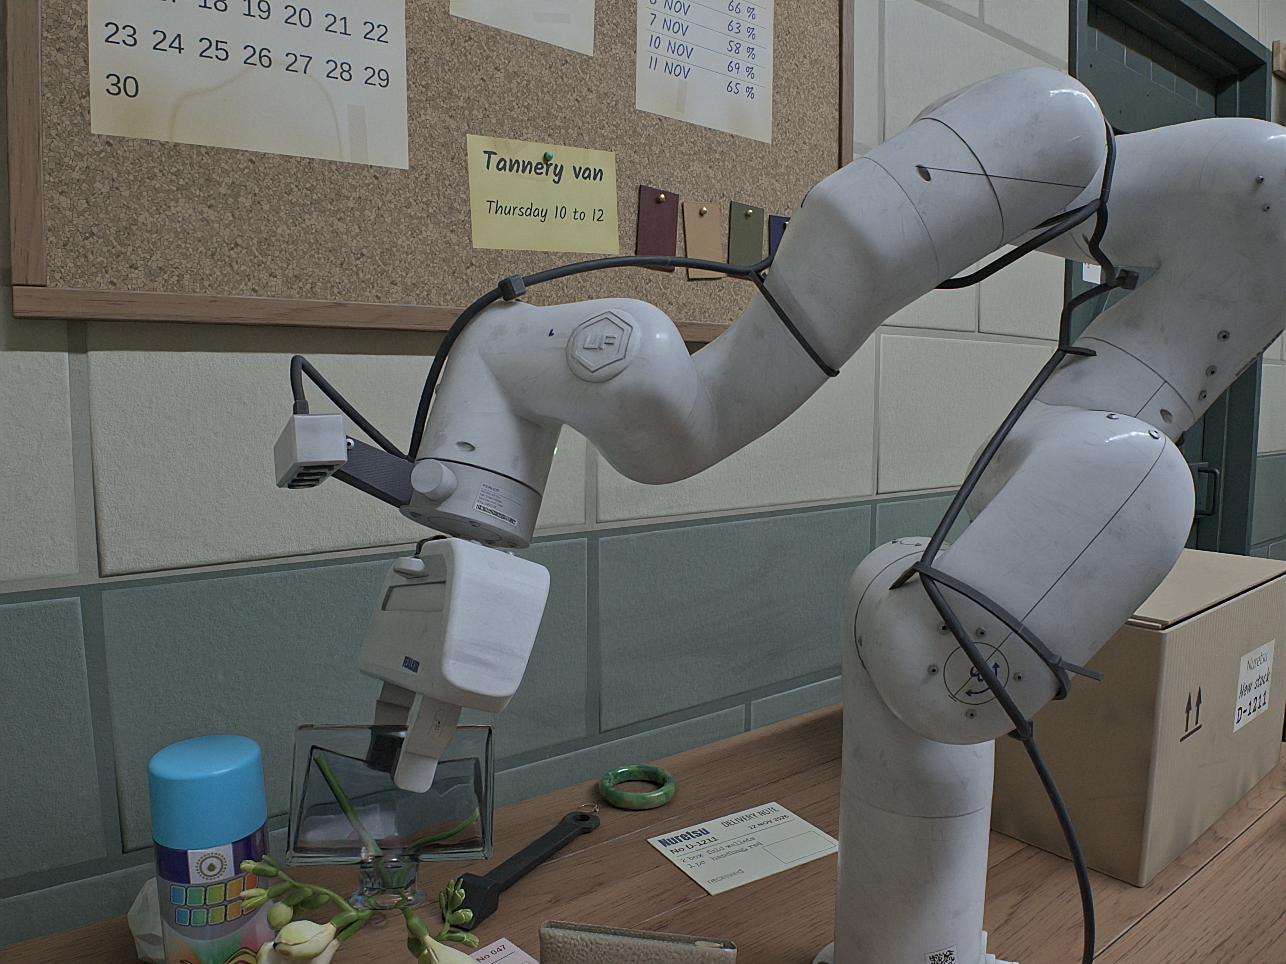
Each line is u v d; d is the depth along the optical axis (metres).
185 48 0.631
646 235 0.892
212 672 0.695
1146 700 0.690
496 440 0.472
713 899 0.699
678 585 0.980
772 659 1.079
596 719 0.929
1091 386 0.497
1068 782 0.745
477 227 0.784
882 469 1.174
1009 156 0.443
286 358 0.710
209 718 0.696
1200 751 0.755
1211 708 0.764
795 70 1.002
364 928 0.654
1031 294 1.362
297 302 0.692
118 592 0.650
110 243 0.615
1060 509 0.424
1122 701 0.705
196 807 0.480
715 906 0.689
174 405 0.663
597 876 0.733
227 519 0.692
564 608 0.892
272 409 0.707
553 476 0.871
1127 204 0.499
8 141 0.567
